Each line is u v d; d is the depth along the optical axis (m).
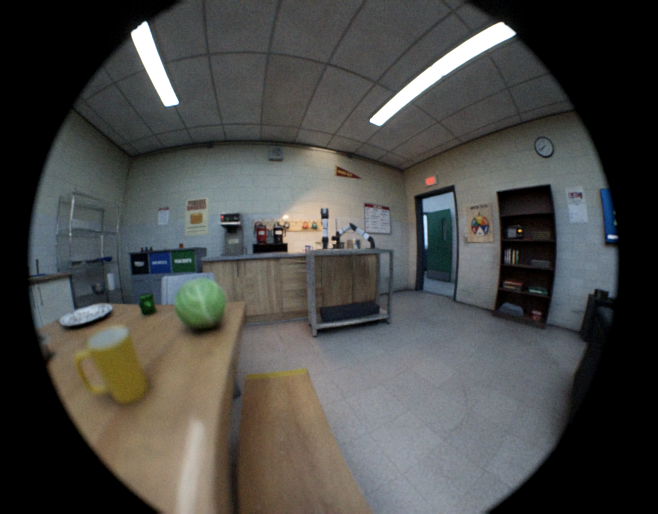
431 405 0.678
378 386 0.959
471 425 0.417
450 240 3.843
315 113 1.778
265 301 2.020
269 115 1.723
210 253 2.219
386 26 0.429
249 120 1.747
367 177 3.091
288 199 2.592
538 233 0.926
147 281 1.482
